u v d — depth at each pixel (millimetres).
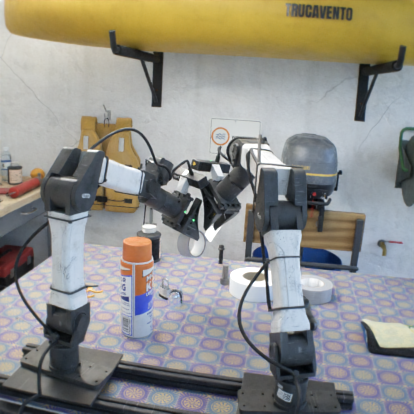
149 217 2956
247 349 1185
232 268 1718
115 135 2787
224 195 1235
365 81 2584
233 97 2721
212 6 1892
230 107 2738
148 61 2511
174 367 1091
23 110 2924
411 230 2756
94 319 1292
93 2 2010
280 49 2042
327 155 2137
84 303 967
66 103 2873
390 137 2644
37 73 2852
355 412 947
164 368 1032
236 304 1434
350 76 2594
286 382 875
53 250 928
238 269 1565
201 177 1216
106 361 1032
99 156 919
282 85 2664
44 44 2800
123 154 2798
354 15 1830
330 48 1976
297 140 2197
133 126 2849
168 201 1211
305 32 1903
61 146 2947
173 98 2772
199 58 2693
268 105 2703
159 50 2273
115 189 1058
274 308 917
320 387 974
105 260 1727
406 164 2491
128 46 2220
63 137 2930
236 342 1217
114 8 1989
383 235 2789
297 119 2699
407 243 2779
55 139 2941
